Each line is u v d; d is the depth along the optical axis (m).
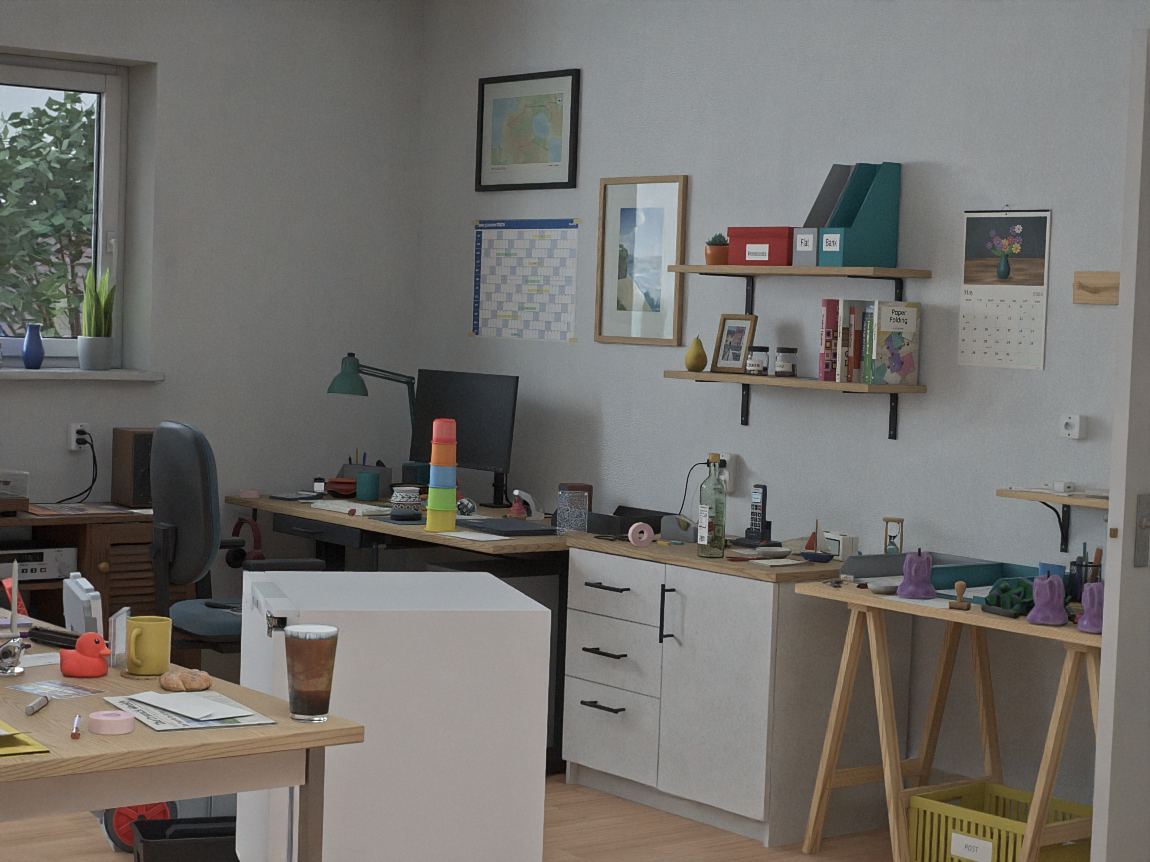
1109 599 4.444
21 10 7.022
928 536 6.037
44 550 6.767
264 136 7.606
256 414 7.661
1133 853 4.511
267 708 3.579
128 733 3.334
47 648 4.093
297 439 7.771
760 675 5.764
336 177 7.799
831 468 6.335
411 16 7.951
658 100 6.939
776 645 5.744
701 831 5.927
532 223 7.467
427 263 7.976
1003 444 5.822
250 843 4.498
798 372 6.441
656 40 6.945
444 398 7.454
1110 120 5.536
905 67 6.095
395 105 7.934
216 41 7.465
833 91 6.319
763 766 5.757
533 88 7.445
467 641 4.273
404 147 7.970
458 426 7.384
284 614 4.184
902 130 6.105
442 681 4.265
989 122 5.854
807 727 5.835
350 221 7.848
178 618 6.558
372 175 7.893
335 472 7.879
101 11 7.195
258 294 7.633
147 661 3.806
